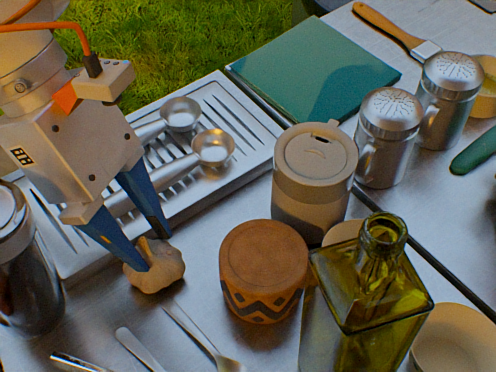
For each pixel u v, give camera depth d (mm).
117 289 683
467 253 719
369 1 997
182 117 803
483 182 781
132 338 644
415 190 772
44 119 527
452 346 647
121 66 506
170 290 683
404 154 730
